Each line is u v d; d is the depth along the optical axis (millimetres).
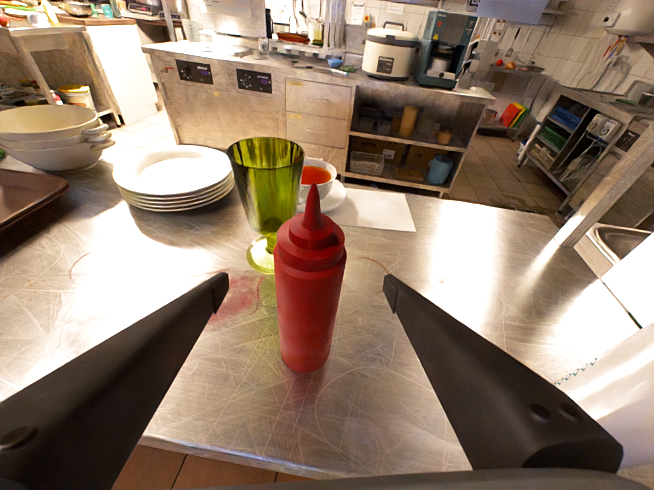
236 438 233
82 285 331
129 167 466
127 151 600
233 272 372
